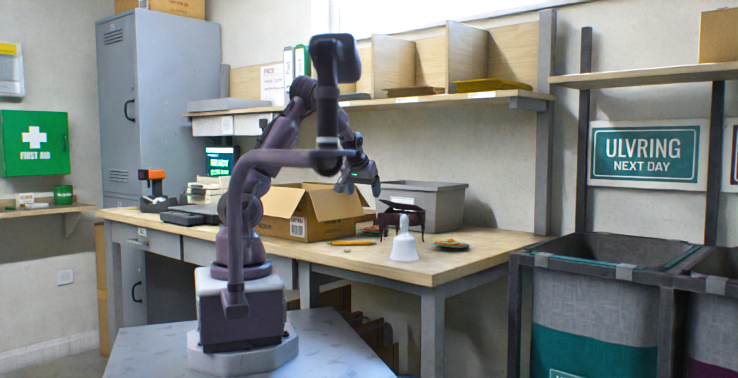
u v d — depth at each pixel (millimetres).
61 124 2887
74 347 3105
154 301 2656
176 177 2706
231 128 2413
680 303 1328
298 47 2083
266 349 1095
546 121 1665
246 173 914
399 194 1810
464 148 1938
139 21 2523
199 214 1950
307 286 1542
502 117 1833
